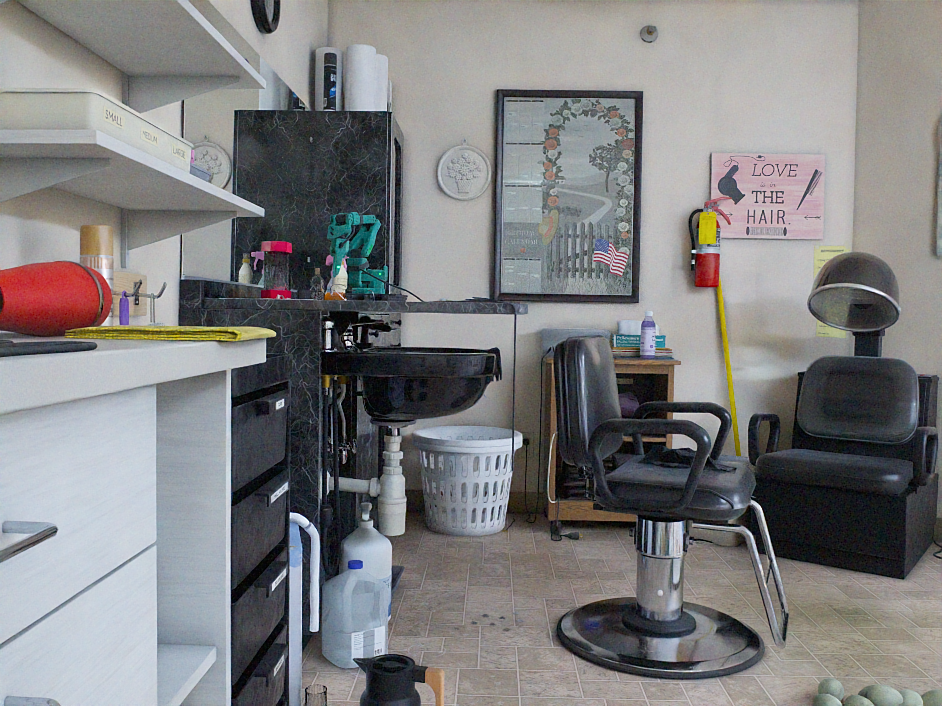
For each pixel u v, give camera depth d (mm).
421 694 1984
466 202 3810
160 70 1679
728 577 2932
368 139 3374
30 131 1048
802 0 3729
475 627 2423
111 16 1370
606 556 3174
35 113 1059
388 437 2330
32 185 1149
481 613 2540
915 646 2313
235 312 2051
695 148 3769
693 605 2534
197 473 1030
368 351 2181
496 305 2053
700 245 3677
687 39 3751
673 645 2201
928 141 3472
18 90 1053
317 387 2052
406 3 3783
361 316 2684
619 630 2297
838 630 2433
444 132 3800
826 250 3768
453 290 3827
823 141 3750
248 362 962
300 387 2053
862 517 2951
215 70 1676
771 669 2153
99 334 855
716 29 3746
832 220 3763
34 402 510
